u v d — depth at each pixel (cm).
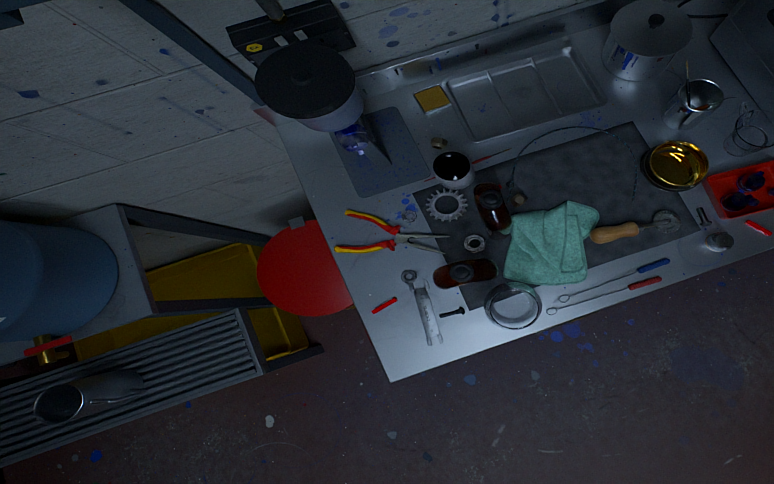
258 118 91.1
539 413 161.7
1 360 96.1
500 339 82.0
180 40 61.9
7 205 92.0
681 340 166.7
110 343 167.2
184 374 127.8
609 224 86.3
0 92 63.5
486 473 157.4
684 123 86.8
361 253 86.1
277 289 125.9
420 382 164.8
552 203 87.5
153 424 163.0
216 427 162.4
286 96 52.2
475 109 92.3
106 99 71.3
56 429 125.1
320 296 124.8
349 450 159.9
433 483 157.0
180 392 126.7
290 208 151.3
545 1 85.1
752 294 170.1
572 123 91.5
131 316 97.7
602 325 168.4
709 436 159.0
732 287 170.8
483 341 82.0
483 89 93.3
